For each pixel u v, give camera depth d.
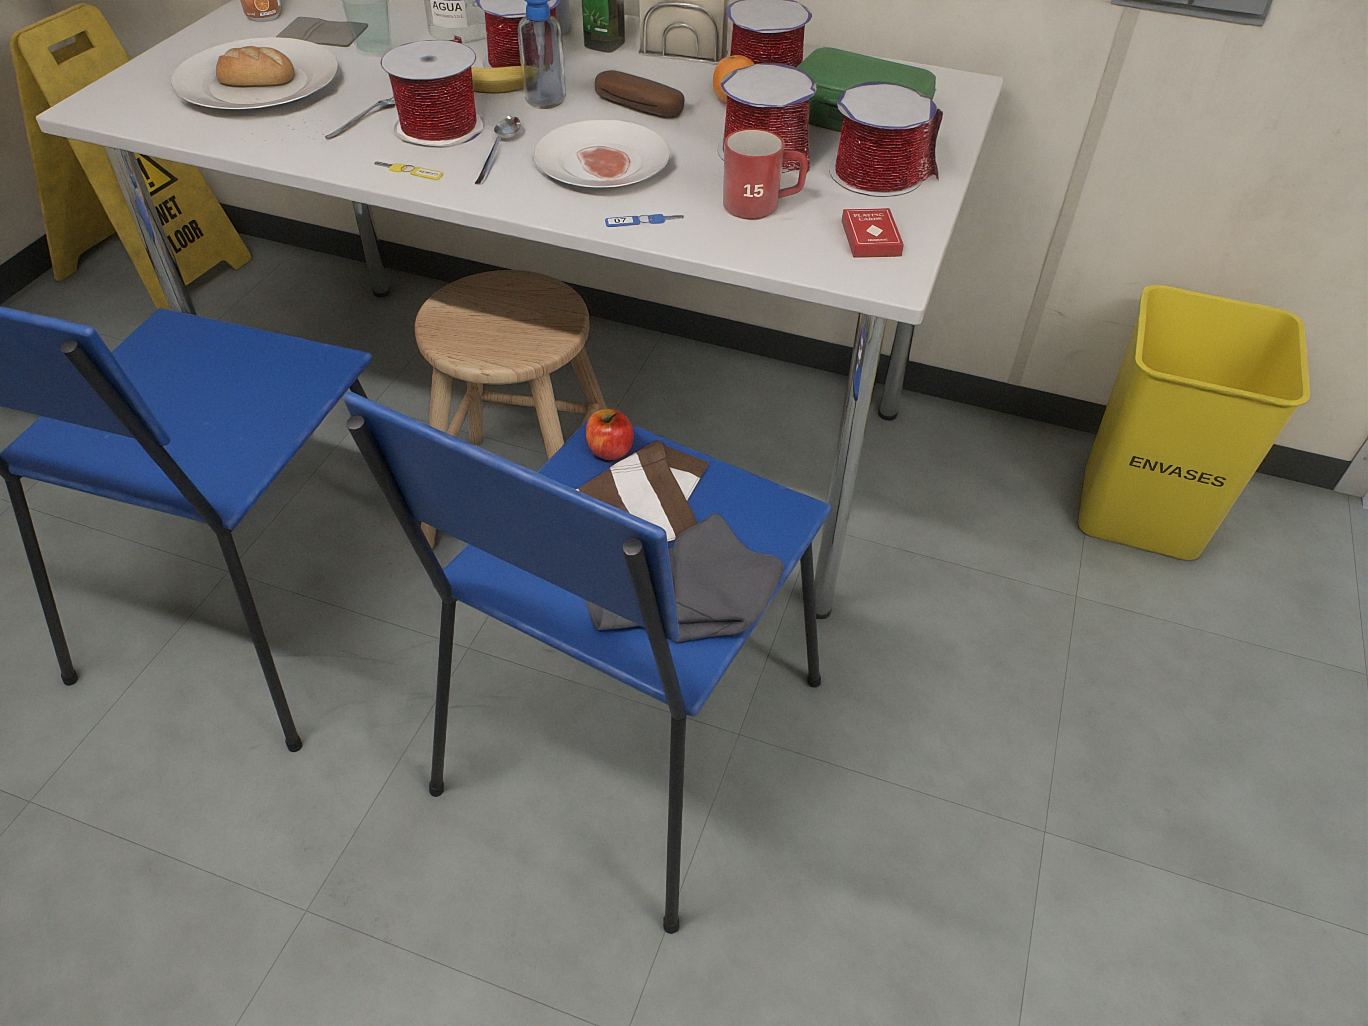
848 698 1.794
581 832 1.618
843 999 1.457
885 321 1.436
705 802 1.656
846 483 1.654
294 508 2.073
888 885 1.569
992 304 2.138
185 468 1.506
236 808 1.635
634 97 1.658
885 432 2.257
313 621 1.885
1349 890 1.577
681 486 1.493
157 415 1.582
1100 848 1.616
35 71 2.147
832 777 1.690
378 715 1.754
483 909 1.534
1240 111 1.735
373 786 1.665
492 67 1.776
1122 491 1.952
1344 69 1.643
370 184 1.515
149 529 2.028
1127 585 1.977
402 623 1.885
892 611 1.924
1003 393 2.273
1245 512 2.113
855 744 1.733
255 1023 1.421
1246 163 1.787
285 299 2.545
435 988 1.457
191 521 2.044
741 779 1.685
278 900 1.537
